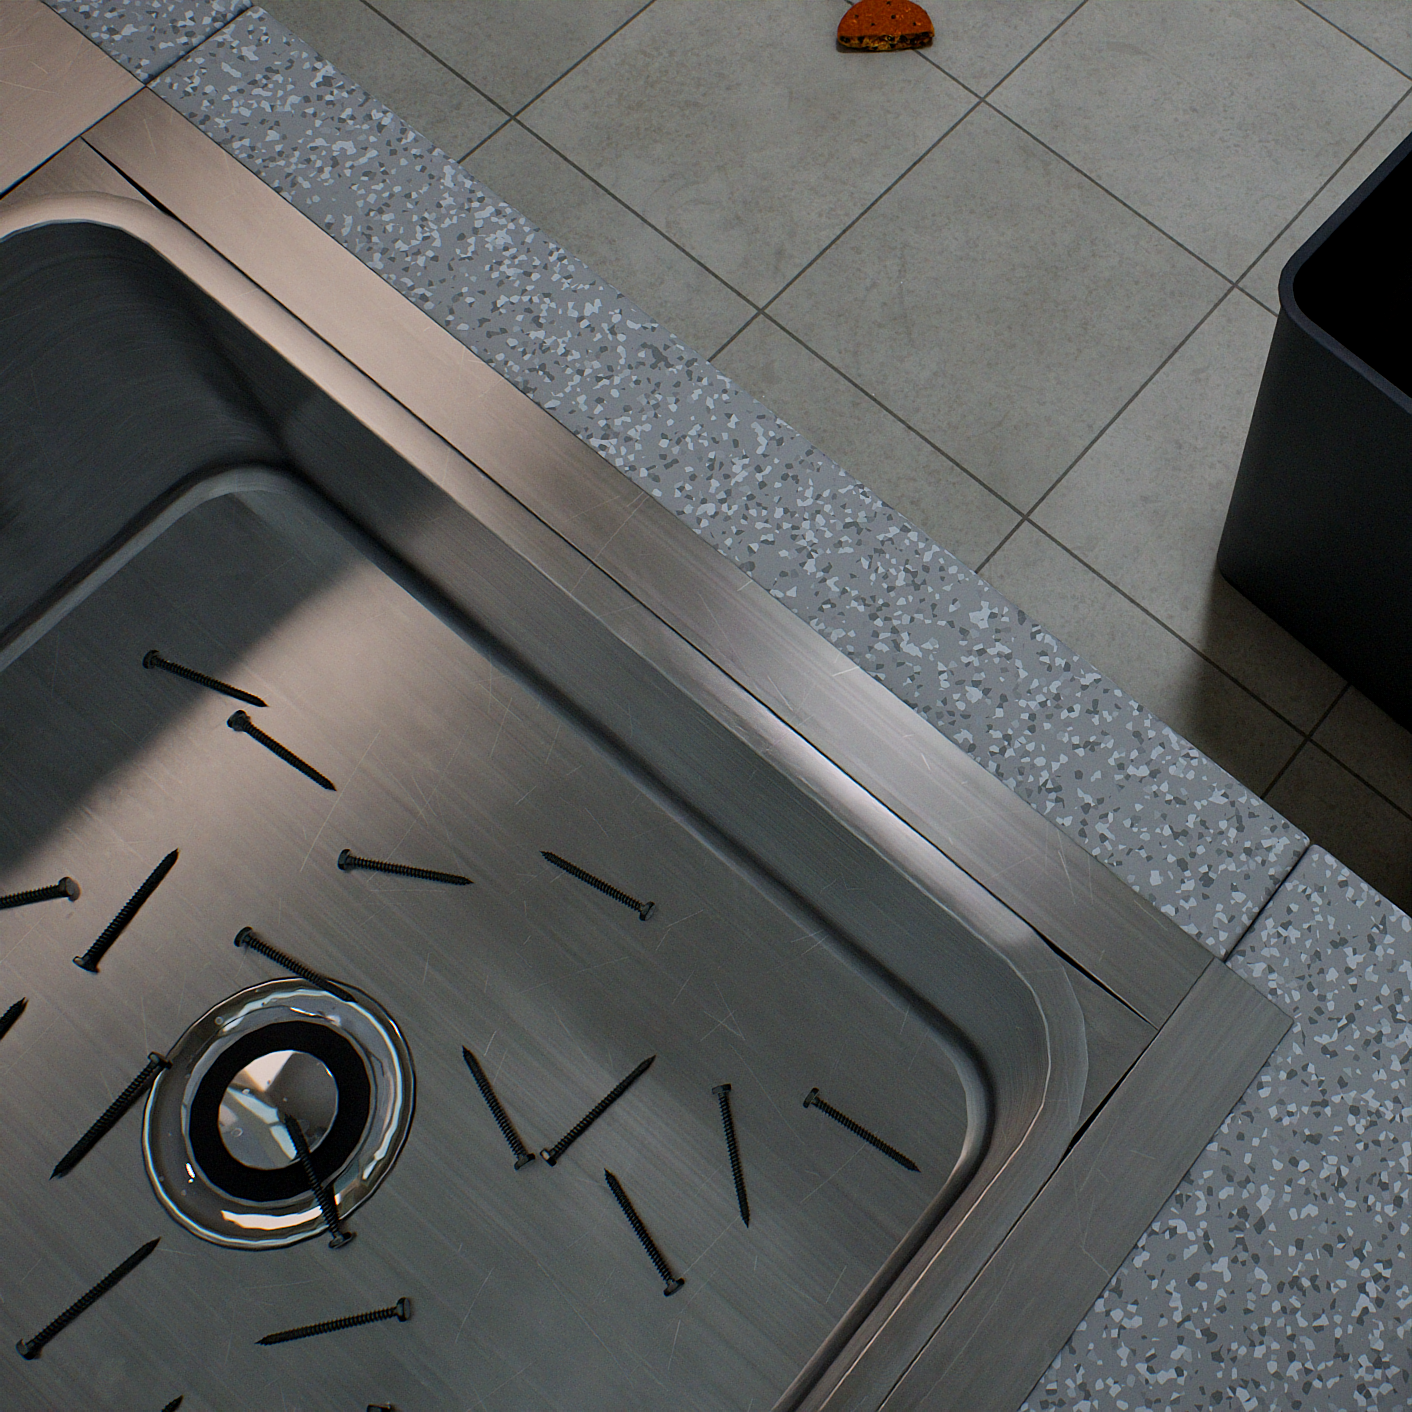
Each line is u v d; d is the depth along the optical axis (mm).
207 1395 573
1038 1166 477
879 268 1608
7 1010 608
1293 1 1783
